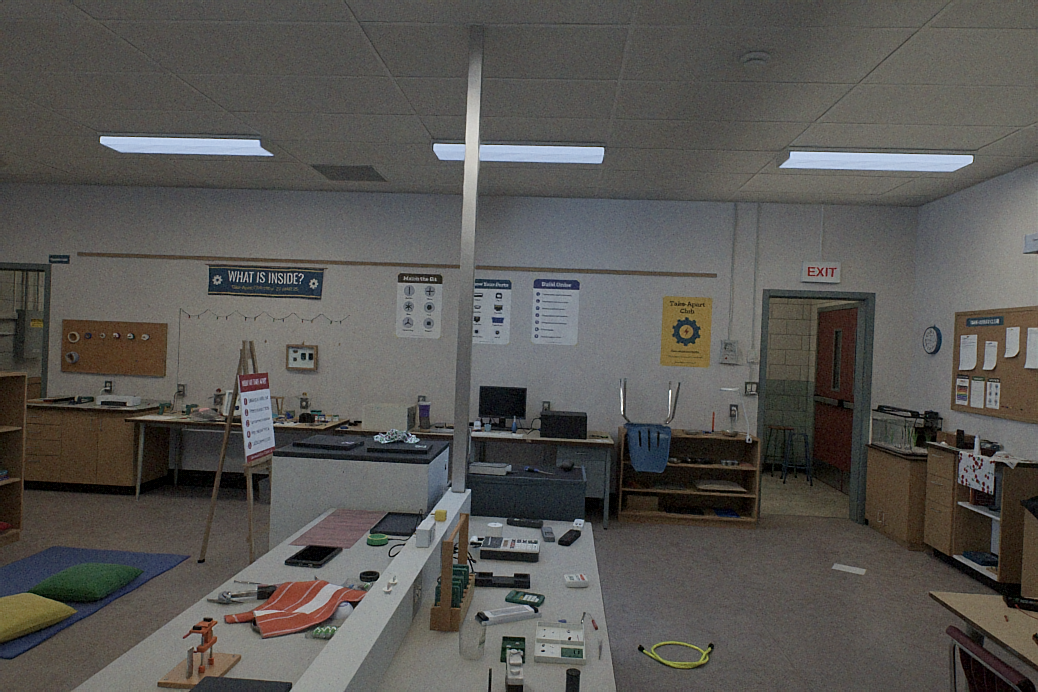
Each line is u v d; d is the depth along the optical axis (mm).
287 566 2306
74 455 6168
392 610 1677
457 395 2990
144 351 6673
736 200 6248
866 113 3869
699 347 6345
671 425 6368
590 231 6408
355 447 3357
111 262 6722
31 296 8081
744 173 5275
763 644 3594
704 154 4813
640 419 6387
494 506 3126
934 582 4702
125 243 6711
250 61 3482
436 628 1848
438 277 6504
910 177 5193
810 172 5181
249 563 4521
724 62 3261
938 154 4492
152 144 4855
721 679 3194
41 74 3788
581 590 2194
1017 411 4724
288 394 6611
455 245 6493
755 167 5102
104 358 6701
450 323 6501
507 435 5763
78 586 3735
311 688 1293
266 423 4584
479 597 2099
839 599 4301
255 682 1410
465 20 2944
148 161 5686
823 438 8216
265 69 3582
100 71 3706
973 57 3094
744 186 5685
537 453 6453
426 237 6512
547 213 6434
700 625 3808
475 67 2977
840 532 5924
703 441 6326
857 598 4332
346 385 6572
